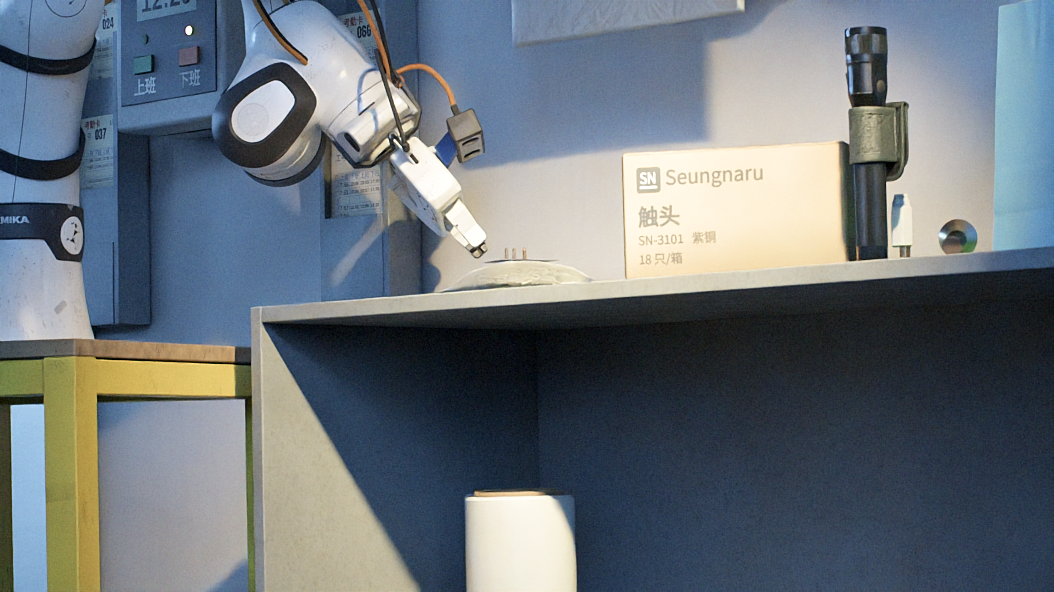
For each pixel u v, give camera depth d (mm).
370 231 2979
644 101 2788
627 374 2776
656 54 2779
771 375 2649
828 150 2277
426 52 3008
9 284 2579
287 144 2730
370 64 2756
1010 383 2460
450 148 2751
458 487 2764
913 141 2557
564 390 2834
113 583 3355
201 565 3239
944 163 2532
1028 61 2157
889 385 2552
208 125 3133
